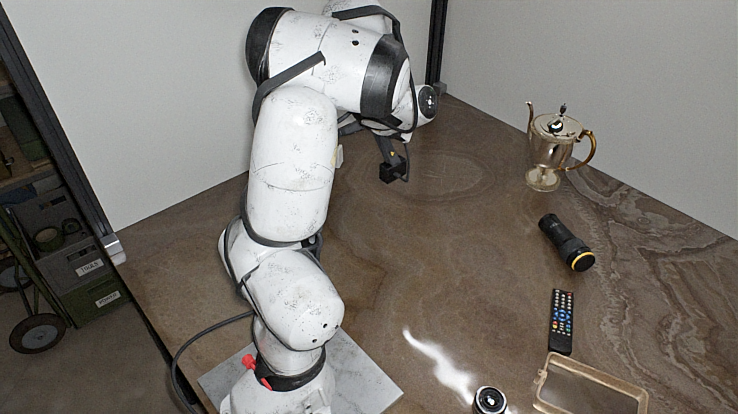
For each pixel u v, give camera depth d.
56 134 1.064
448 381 1.003
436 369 1.022
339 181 1.477
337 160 1.439
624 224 1.342
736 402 0.970
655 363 1.033
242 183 1.470
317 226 0.663
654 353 1.050
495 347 1.061
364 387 0.975
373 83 0.598
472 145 1.616
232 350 1.055
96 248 1.966
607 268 1.226
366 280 1.197
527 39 1.505
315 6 1.374
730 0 1.080
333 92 0.617
